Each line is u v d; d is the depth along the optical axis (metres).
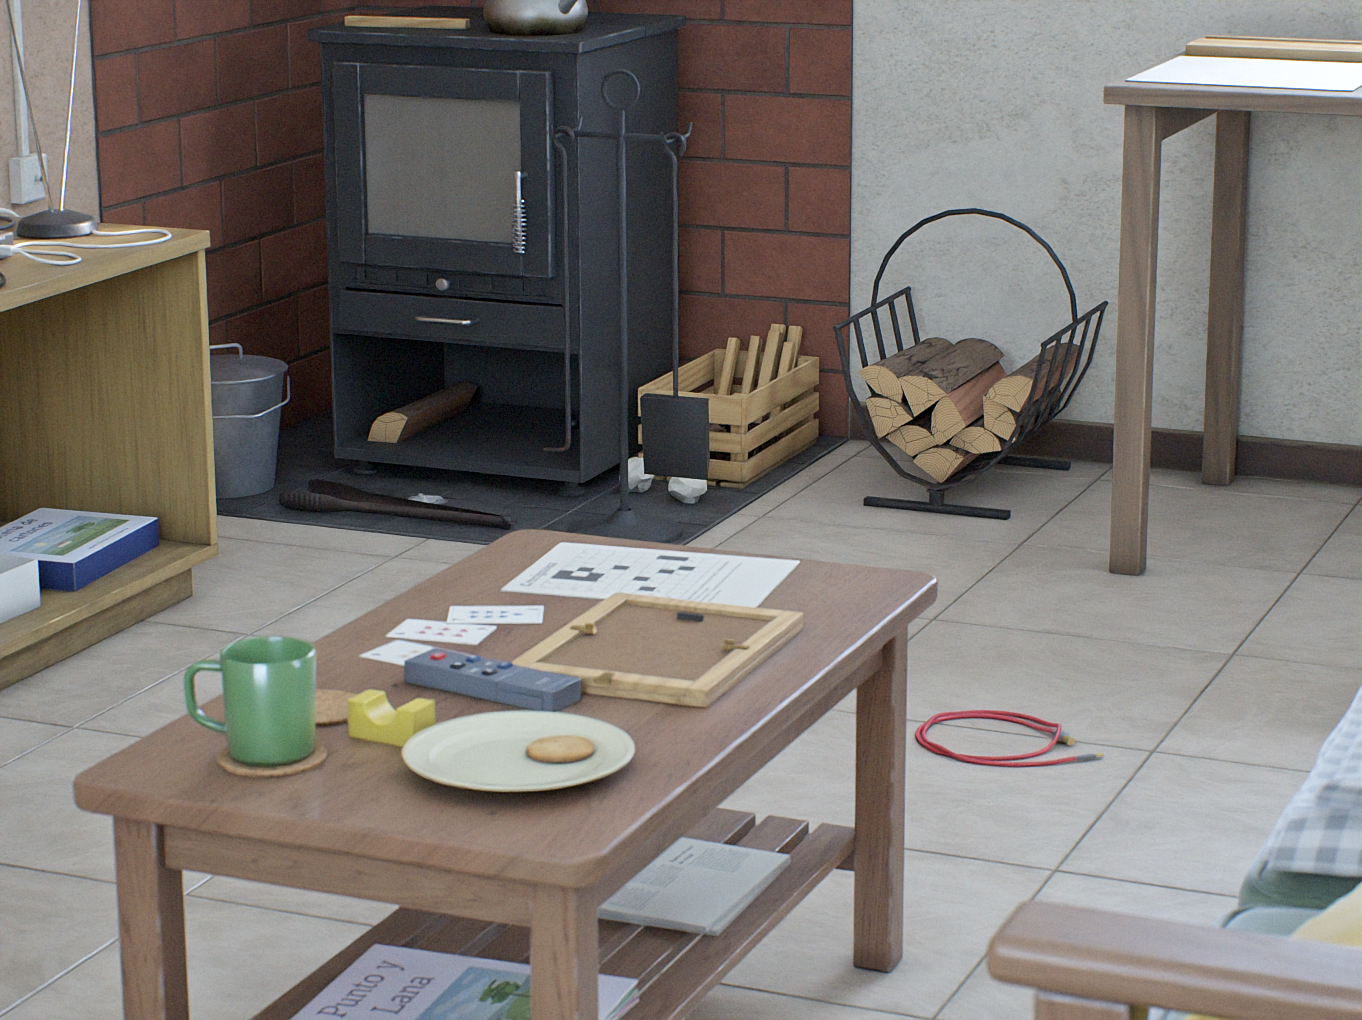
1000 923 3.435
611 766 2.619
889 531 5.035
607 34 5.093
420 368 5.643
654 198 5.367
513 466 5.249
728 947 2.992
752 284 5.648
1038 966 1.825
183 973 2.717
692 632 3.001
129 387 4.654
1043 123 5.367
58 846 3.674
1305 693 4.218
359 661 2.958
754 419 5.293
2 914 3.471
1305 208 5.225
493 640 3.022
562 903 2.505
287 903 3.499
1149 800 3.814
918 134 5.461
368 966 2.920
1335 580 4.750
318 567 4.839
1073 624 4.532
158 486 4.677
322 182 5.764
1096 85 5.314
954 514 5.133
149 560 4.587
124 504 4.710
